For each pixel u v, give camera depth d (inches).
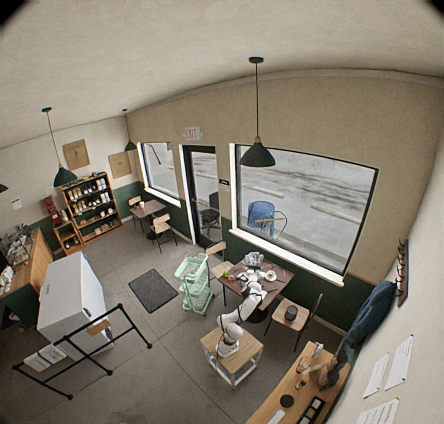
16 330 75.60
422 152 35.61
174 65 43.00
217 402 61.21
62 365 66.06
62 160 132.49
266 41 29.64
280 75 54.34
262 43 30.83
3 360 55.63
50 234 142.98
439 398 7.28
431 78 24.34
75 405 50.76
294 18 19.34
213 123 89.31
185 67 46.35
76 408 49.72
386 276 56.28
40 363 41.46
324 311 86.48
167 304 108.44
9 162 96.01
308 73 47.73
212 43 30.64
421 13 8.47
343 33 20.91
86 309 66.85
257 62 41.55
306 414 32.02
